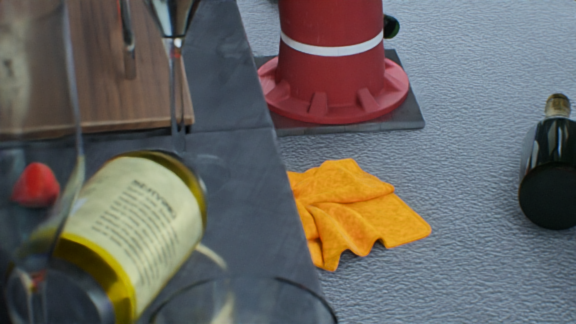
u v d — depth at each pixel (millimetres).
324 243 1732
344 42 1971
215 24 1108
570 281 1699
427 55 2190
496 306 1657
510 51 2200
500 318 1638
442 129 2000
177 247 786
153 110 966
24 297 749
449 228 1792
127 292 740
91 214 757
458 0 2355
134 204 772
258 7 2334
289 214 884
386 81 2044
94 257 733
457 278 1703
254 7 2334
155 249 766
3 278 828
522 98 2075
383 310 1651
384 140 1975
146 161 803
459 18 2298
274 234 865
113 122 955
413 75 2135
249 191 906
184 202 797
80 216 756
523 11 2319
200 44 1079
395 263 1729
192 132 972
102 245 741
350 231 1765
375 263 1729
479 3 2345
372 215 1811
